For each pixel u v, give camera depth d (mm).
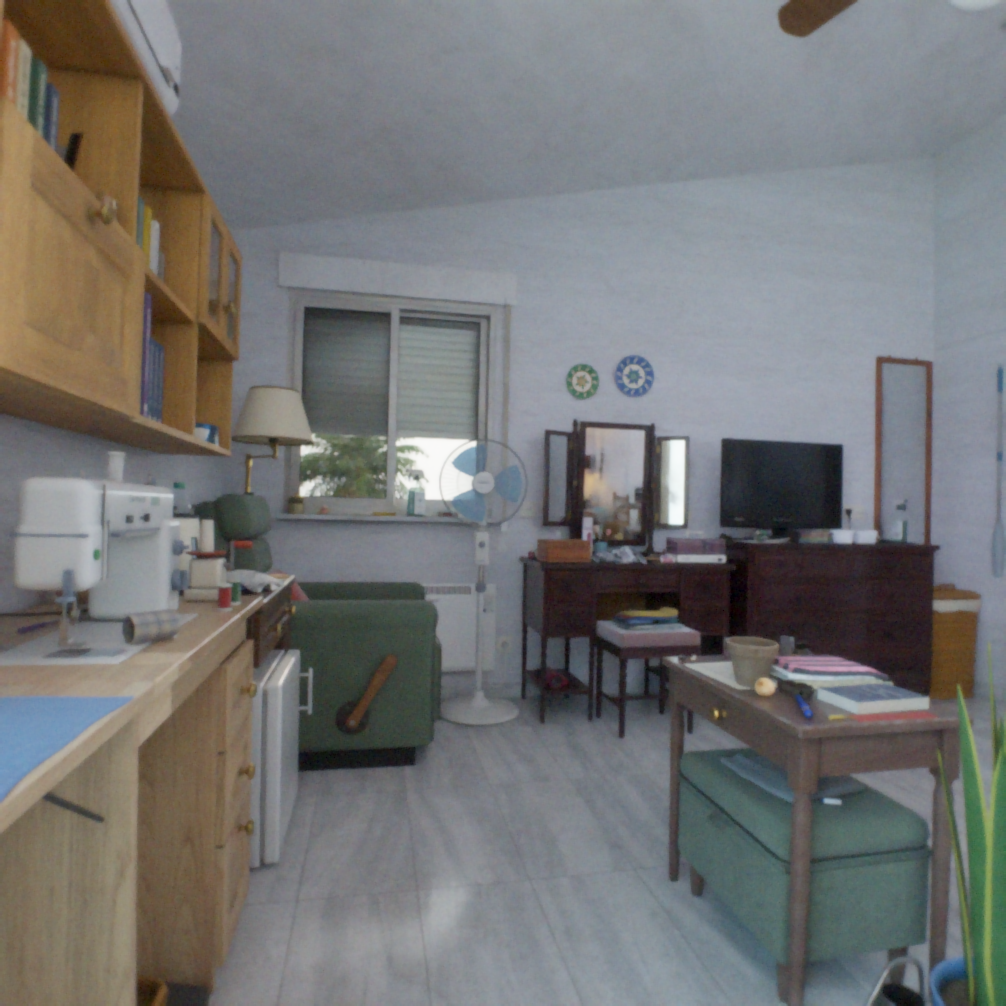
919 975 1130
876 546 3240
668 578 3070
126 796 803
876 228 3827
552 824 1988
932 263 3906
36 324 917
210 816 1248
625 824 1997
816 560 3184
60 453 1487
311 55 2020
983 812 933
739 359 3636
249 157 2512
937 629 3444
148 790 1226
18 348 858
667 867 1754
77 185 1009
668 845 1872
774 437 3678
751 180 3660
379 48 2052
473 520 3236
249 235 3114
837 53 2581
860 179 3807
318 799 2120
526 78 2364
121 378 1215
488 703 3068
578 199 3451
